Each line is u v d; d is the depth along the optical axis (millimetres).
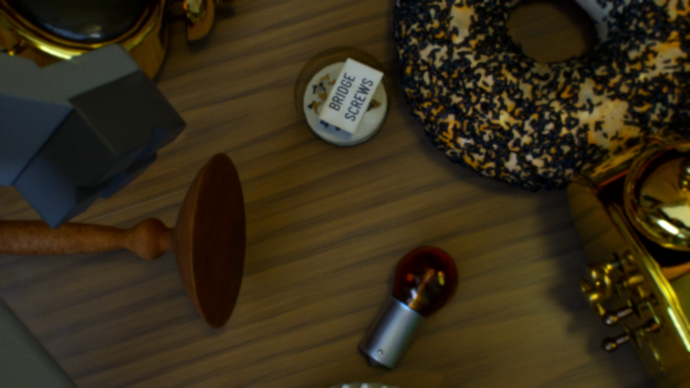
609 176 251
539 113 274
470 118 279
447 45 283
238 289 303
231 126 323
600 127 272
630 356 291
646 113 273
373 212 310
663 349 249
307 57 325
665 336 241
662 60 276
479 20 286
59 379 71
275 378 302
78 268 318
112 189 119
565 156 274
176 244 267
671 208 219
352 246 308
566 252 300
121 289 314
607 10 292
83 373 310
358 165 314
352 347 301
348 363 300
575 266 299
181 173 321
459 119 281
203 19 305
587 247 282
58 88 101
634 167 231
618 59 277
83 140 103
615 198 244
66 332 313
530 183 291
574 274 298
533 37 317
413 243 306
